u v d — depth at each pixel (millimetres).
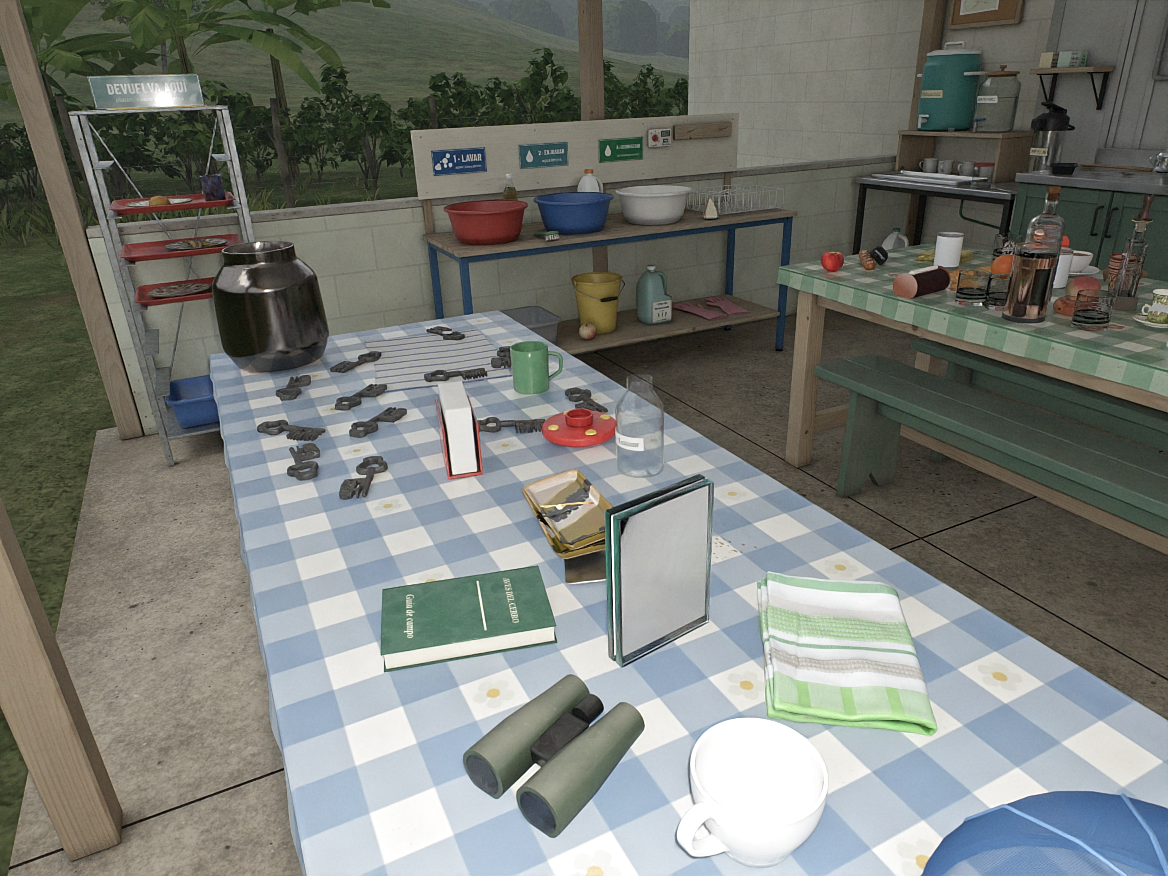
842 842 664
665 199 3638
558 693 781
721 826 615
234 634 2153
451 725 802
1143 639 2009
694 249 4415
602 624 945
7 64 2814
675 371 4013
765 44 6027
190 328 3394
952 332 2148
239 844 1544
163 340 3363
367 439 1480
